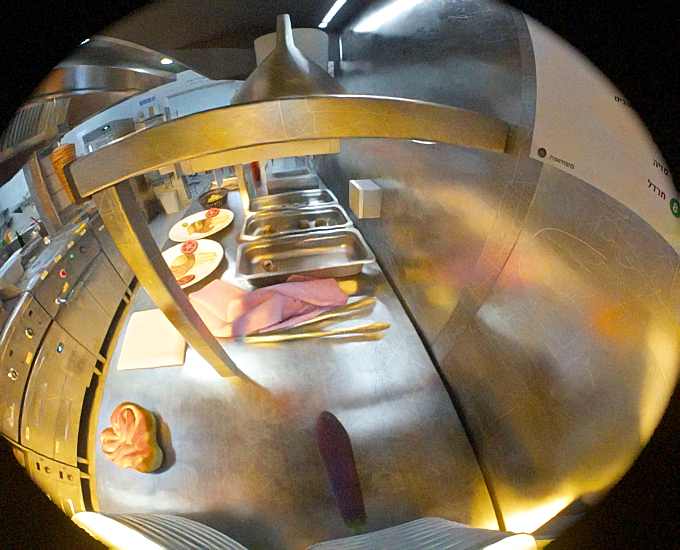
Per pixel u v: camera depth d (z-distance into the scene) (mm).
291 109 134
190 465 270
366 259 566
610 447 59
